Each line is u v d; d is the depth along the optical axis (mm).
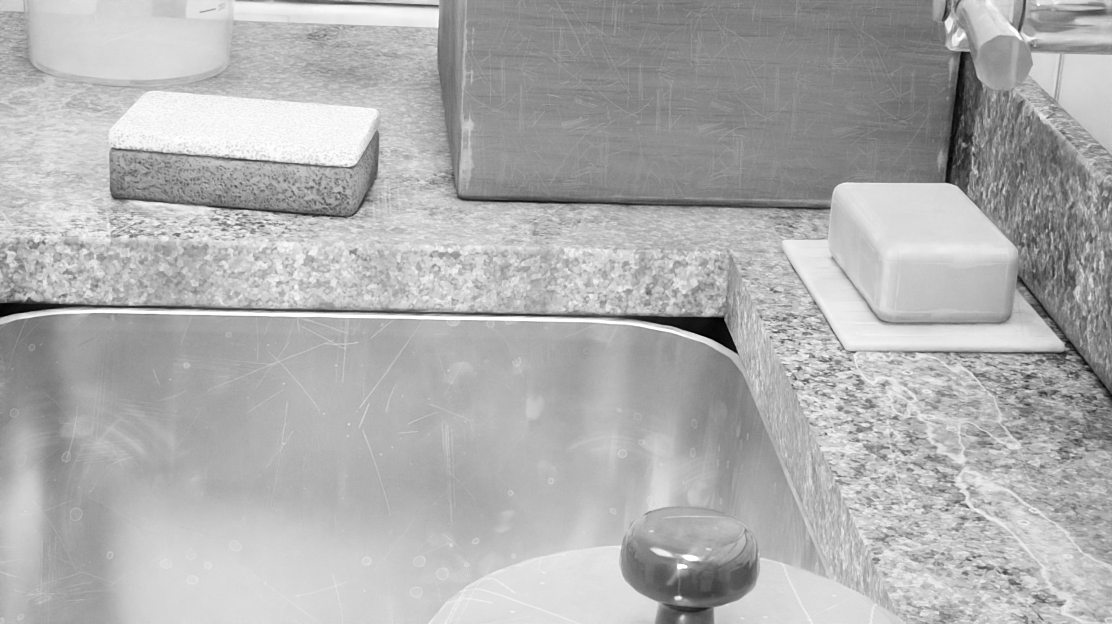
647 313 1007
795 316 933
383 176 1073
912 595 714
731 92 1038
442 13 1203
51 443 991
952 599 714
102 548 1011
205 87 1193
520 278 997
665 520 436
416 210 1030
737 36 1030
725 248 1005
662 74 1033
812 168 1054
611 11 1021
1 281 978
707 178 1051
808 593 468
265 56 1256
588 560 476
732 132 1044
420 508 1021
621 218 1035
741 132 1045
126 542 1013
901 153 1055
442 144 1125
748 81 1037
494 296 998
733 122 1043
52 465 994
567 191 1047
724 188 1053
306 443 1008
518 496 1024
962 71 1079
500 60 1024
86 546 1009
